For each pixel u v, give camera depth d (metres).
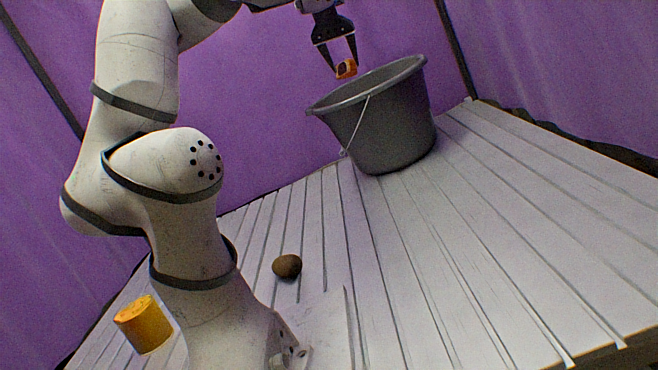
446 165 1.166
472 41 1.418
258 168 1.671
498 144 1.136
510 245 0.749
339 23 1.197
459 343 0.609
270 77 1.561
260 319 0.664
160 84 0.626
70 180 0.625
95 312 1.322
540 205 0.813
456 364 0.596
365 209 1.181
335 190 1.379
